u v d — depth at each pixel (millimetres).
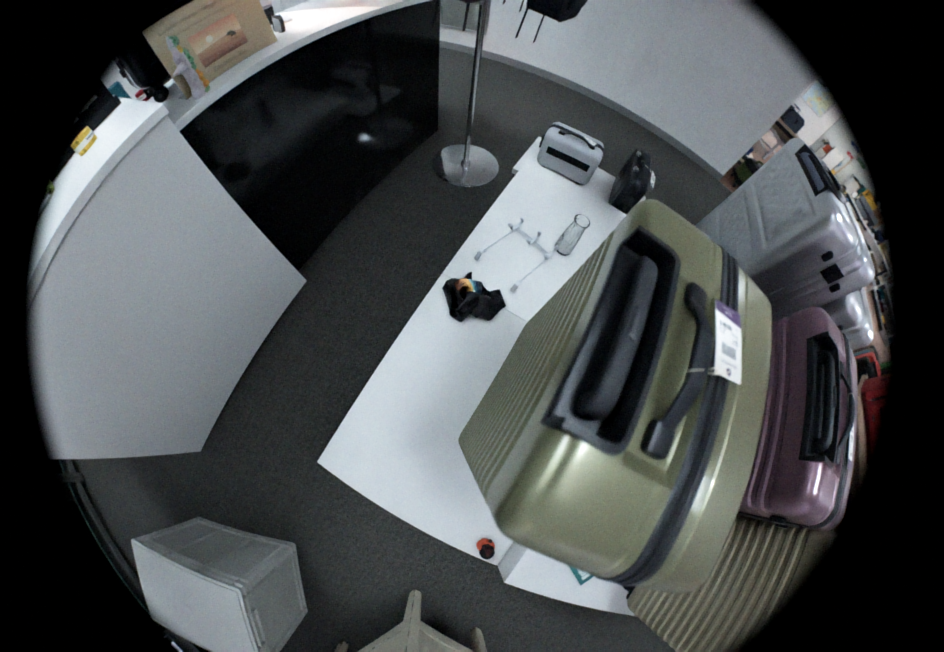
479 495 829
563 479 198
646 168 1130
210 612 383
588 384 256
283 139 722
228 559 586
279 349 1105
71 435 275
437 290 1046
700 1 717
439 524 788
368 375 1104
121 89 1122
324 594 774
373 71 838
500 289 1064
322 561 831
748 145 1357
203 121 441
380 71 866
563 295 538
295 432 1002
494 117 1695
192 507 809
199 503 825
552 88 1950
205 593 409
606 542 177
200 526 732
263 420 1001
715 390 223
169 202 437
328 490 941
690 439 208
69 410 274
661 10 955
